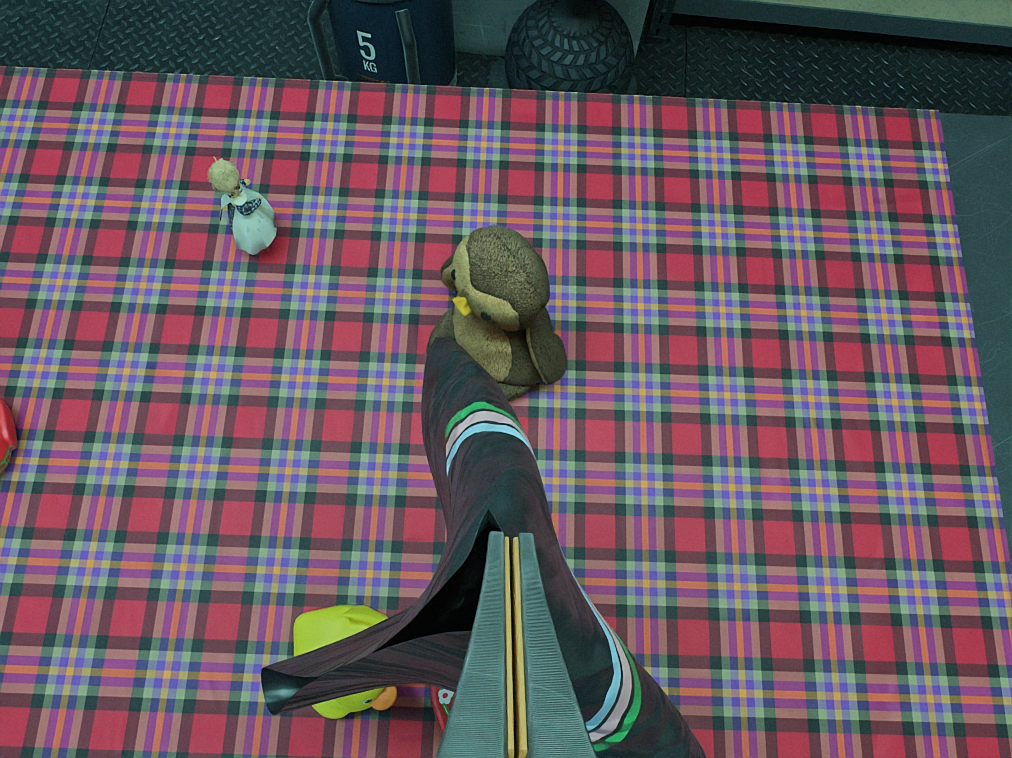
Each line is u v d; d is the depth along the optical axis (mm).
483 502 233
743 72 1679
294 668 365
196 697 615
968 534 673
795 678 633
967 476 689
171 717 610
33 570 640
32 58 1634
